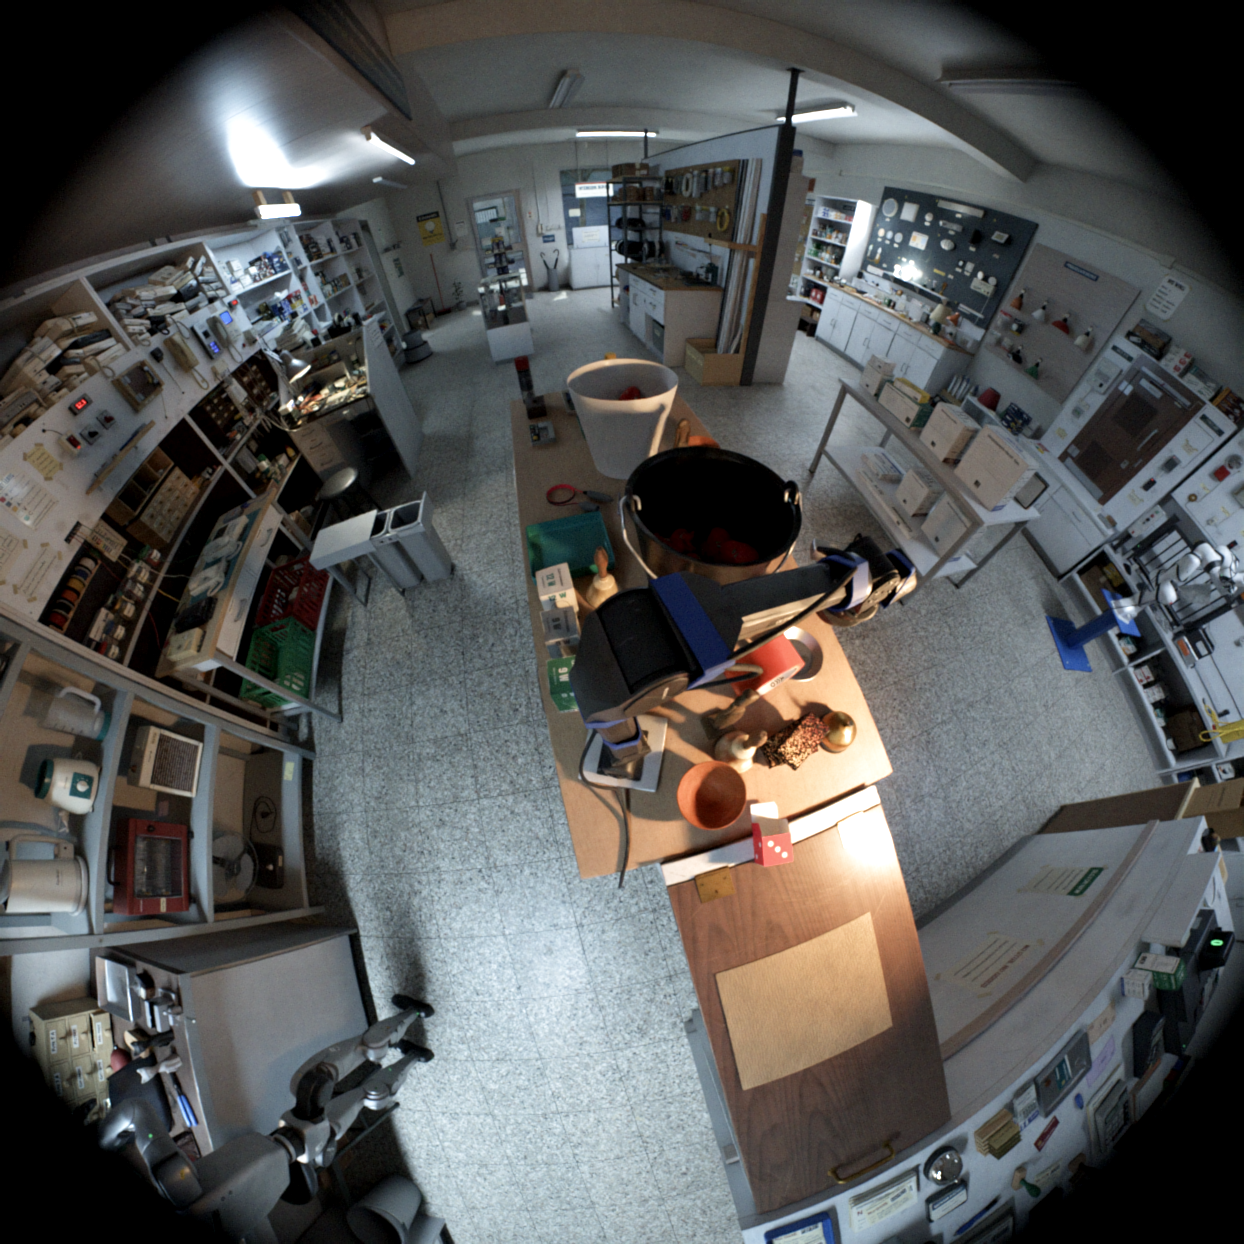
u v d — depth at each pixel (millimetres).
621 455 918
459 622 1835
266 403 1506
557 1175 564
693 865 551
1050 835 954
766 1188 203
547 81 1096
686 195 2133
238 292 1032
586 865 574
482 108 1397
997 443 998
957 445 1211
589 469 1041
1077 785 1168
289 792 1279
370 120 545
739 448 2460
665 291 2449
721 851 559
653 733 669
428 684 1678
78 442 426
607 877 1275
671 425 1151
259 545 1158
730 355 2687
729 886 528
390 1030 728
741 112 1637
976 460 1134
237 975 501
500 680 1682
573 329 3920
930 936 879
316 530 2141
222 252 921
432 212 3531
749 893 520
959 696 1527
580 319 4162
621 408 762
